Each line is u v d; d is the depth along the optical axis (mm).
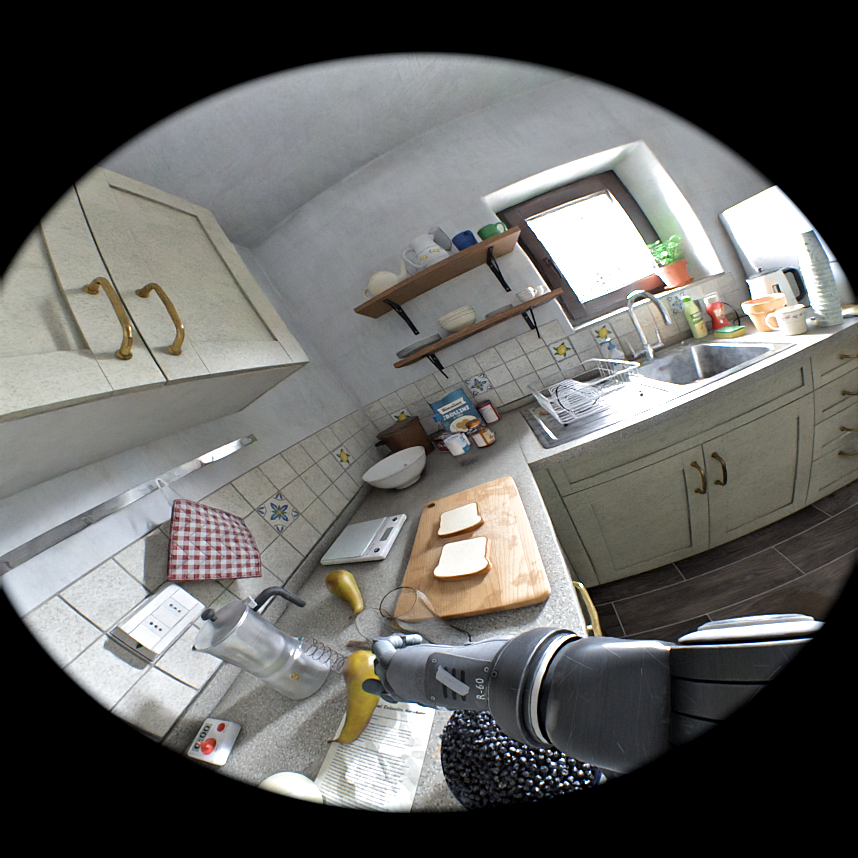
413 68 402
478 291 1039
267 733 201
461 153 774
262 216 913
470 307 942
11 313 126
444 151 778
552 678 71
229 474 588
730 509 649
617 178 829
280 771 145
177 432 513
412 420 1129
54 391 156
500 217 1041
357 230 996
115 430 294
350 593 433
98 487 326
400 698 124
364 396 1329
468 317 934
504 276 993
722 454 584
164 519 406
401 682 113
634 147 636
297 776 123
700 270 862
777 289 524
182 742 178
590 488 704
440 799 101
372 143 728
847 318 346
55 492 260
